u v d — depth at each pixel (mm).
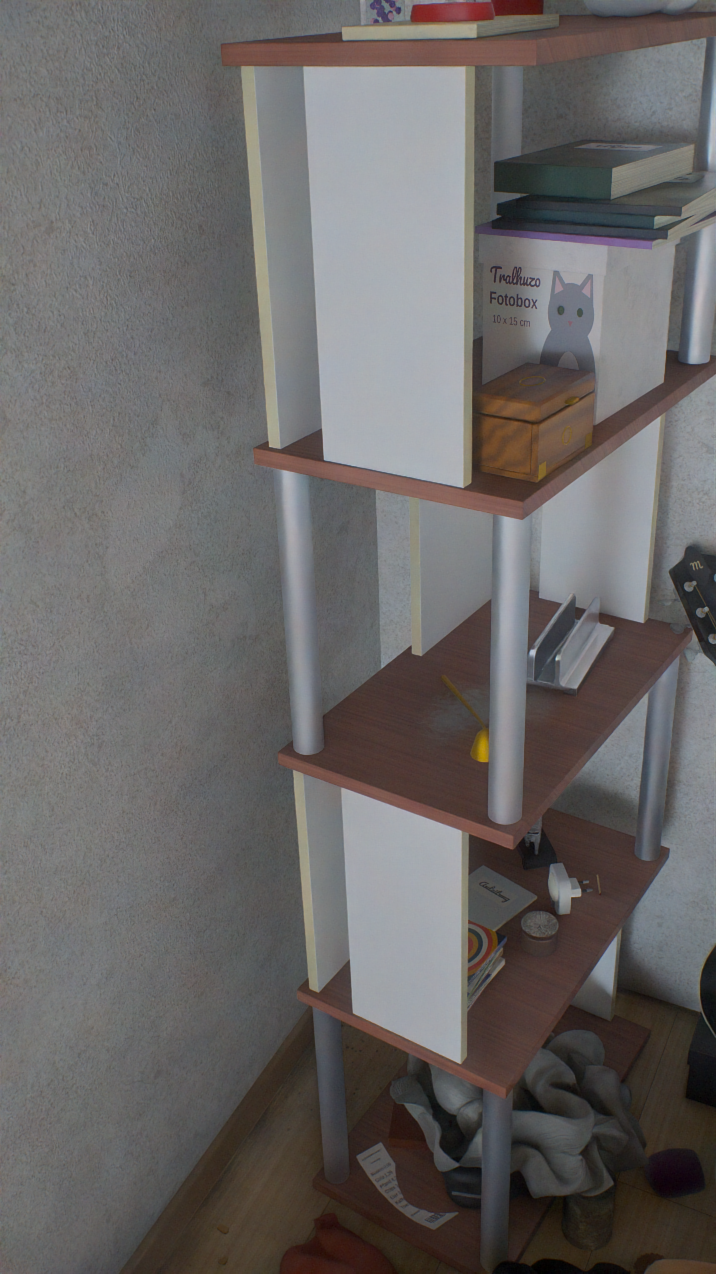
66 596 1335
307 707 1439
